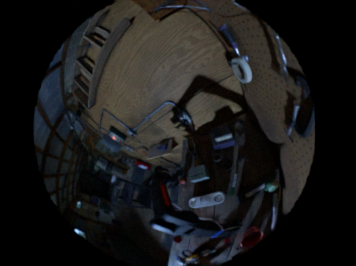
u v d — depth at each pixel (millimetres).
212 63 341
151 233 761
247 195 186
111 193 947
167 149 827
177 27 192
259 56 73
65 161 827
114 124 851
